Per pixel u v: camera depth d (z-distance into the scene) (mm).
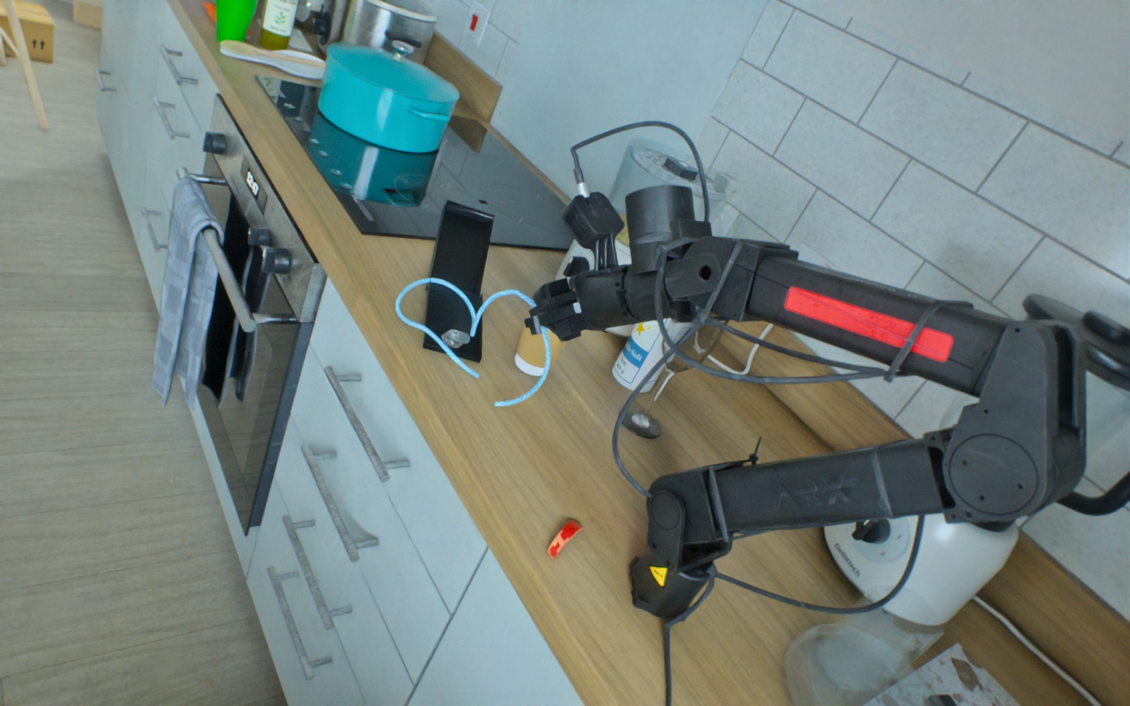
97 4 3619
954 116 946
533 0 1610
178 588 1492
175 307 1376
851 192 1059
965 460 445
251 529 1359
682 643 661
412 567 878
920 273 987
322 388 1074
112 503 1589
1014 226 897
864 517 515
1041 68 872
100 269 2205
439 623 833
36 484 1554
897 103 1003
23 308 1951
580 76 1493
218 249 1212
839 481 525
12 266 2065
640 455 876
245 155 1251
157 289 1919
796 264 551
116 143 2328
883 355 497
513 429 820
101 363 1903
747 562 791
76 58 3331
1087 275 840
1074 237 849
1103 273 828
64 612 1366
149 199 1965
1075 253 849
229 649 1433
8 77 2940
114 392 1842
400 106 1299
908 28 991
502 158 1553
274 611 1275
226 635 1453
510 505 720
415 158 1357
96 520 1542
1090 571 846
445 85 1402
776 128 1151
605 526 749
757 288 569
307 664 1056
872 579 799
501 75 1711
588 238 692
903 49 994
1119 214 815
